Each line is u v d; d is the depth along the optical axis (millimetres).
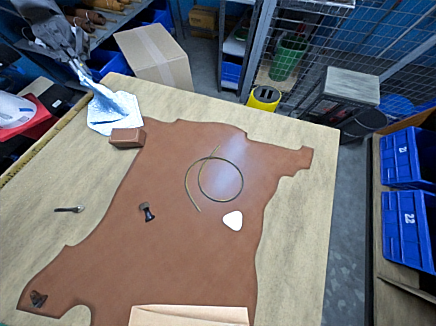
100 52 1436
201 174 358
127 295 266
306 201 335
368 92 820
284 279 277
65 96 1290
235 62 1547
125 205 329
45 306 260
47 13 261
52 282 273
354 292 932
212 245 297
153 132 406
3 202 333
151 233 306
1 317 256
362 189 1194
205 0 1903
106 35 1200
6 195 340
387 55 1823
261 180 352
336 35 1804
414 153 971
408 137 1044
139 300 263
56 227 313
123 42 1138
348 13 753
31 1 241
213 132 406
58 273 279
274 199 336
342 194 1178
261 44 973
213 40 2015
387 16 1532
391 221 953
